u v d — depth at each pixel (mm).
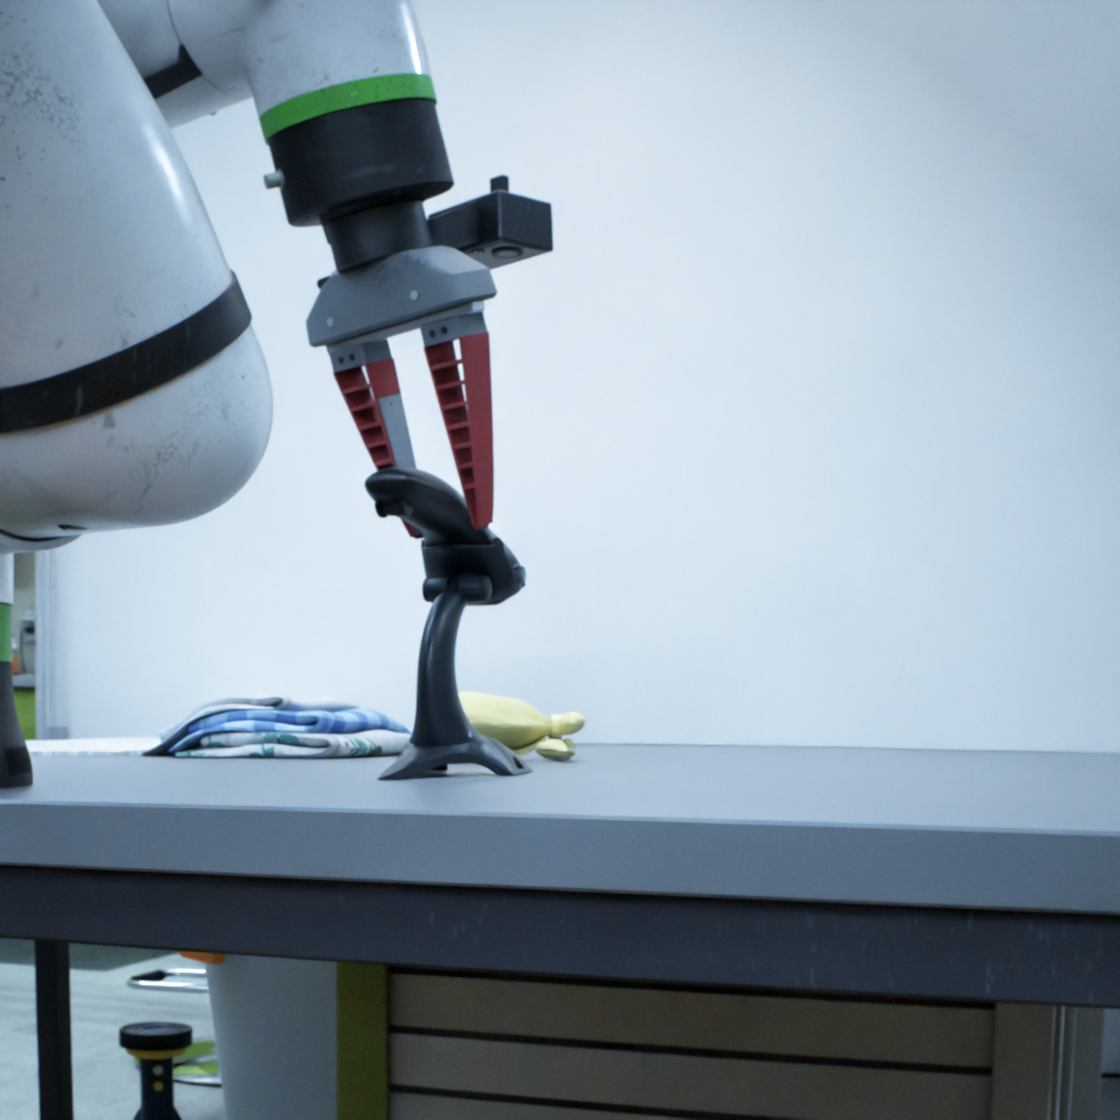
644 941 657
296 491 2134
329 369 2103
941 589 1829
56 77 660
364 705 2120
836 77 1821
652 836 642
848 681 1880
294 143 939
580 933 667
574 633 2004
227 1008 2882
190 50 955
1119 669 1759
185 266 714
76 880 760
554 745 1304
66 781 955
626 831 646
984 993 606
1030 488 1780
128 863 736
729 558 1923
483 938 684
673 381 1931
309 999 2792
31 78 655
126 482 745
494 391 2019
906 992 618
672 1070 2050
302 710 1434
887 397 1834
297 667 2153
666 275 1922
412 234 965
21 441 744
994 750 1821
